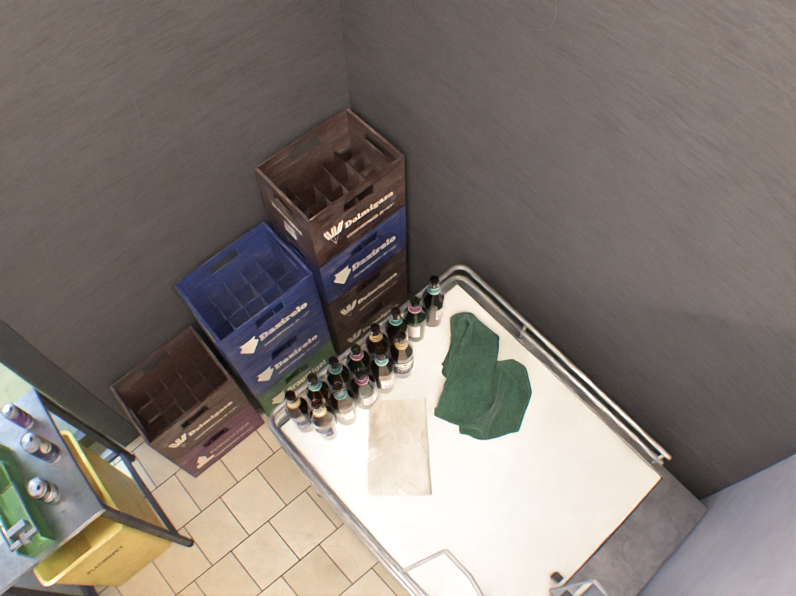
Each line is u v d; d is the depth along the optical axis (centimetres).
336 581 244.8
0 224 147.2
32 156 141.8
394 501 174.5
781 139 97.1
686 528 169.3
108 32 134.5
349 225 211.7
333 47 194.5
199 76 164.9
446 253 238.4
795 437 139.6
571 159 147.3
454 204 208.8
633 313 166.2
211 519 256.0
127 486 245.0
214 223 213.8
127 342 221.9
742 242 119.2
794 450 142.6
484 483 176.9
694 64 102.3
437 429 184.6
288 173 217.1
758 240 115.3
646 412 192.7
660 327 160.0
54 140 143.8
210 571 245.3
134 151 166.4
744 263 122.2
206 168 192.5
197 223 207.3
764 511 126.8
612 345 185.0
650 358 172.6
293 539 252.8
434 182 210.0
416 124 194.6
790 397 133.4
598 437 183.0
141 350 231.6
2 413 172.7
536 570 164.9
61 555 214.0
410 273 282.0
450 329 194.7
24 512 166.5
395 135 210.2
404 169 211.3
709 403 161.9
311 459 180.1
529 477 177.6
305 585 243.7
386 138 216.8
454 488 176.2
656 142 122.0
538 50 131.8
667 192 128.4
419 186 220.6
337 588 243.4
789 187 101.7
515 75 143.4
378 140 210.5
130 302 208.6
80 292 187.0
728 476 175.2
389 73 187.1
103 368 221.2
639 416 197.9
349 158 236.9
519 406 186.8
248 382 237.4
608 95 124.3
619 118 126.1
